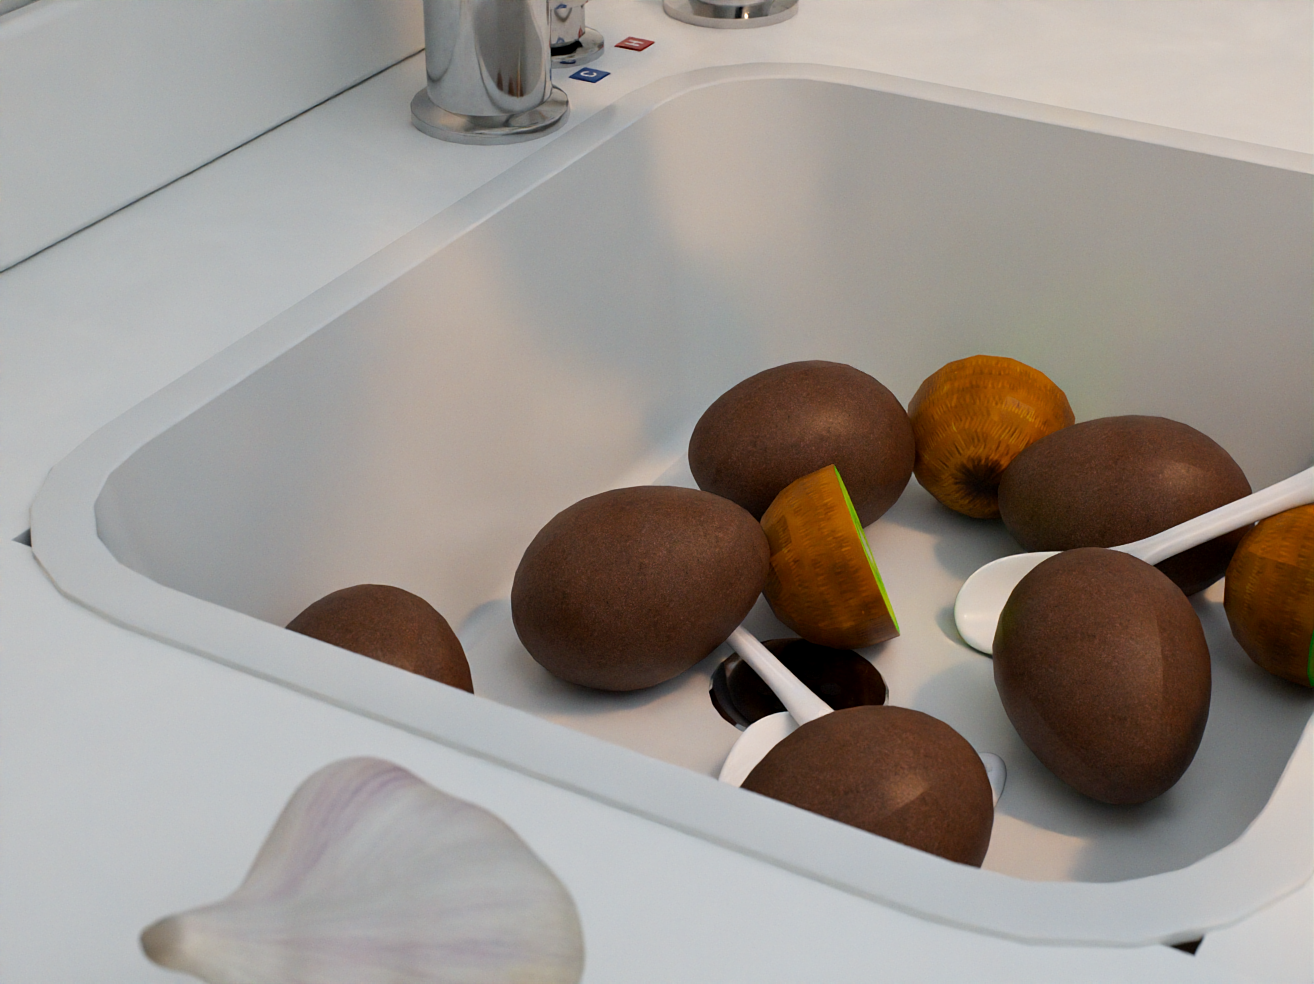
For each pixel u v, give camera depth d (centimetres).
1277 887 40.1
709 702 64.7
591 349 72.3
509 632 67.8
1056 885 40.1
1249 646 64.0
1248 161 69.9
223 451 56.9
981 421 70.3
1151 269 72.6
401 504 64.1
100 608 48.1
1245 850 41.0
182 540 56.0
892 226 76.7
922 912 39.7
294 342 58.9
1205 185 70.8
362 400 61.8
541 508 70.8
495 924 32.3
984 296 75.8
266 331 59.4
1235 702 64.7
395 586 64.4
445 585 66.6
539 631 63.1
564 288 70.3
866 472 69.1
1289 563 62.6
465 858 33.0
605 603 61.9
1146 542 65.6
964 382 71.0
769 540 65.0
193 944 32.0
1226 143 70.9
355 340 61.2
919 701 64.8
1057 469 67.2
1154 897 39.8
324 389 60.3
